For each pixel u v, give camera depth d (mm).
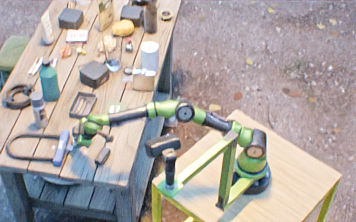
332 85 3690
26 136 2284
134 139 2289
